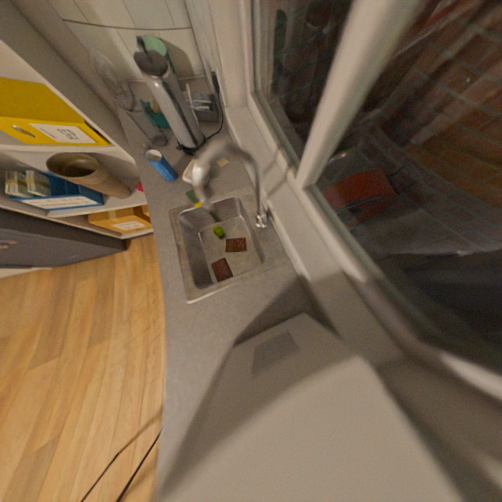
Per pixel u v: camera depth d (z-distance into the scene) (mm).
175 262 541
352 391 201
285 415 193
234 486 181
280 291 496
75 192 1104
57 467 1079
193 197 610
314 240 417
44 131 786
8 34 657
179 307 483
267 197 479
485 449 215
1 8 702
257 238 574
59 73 755
